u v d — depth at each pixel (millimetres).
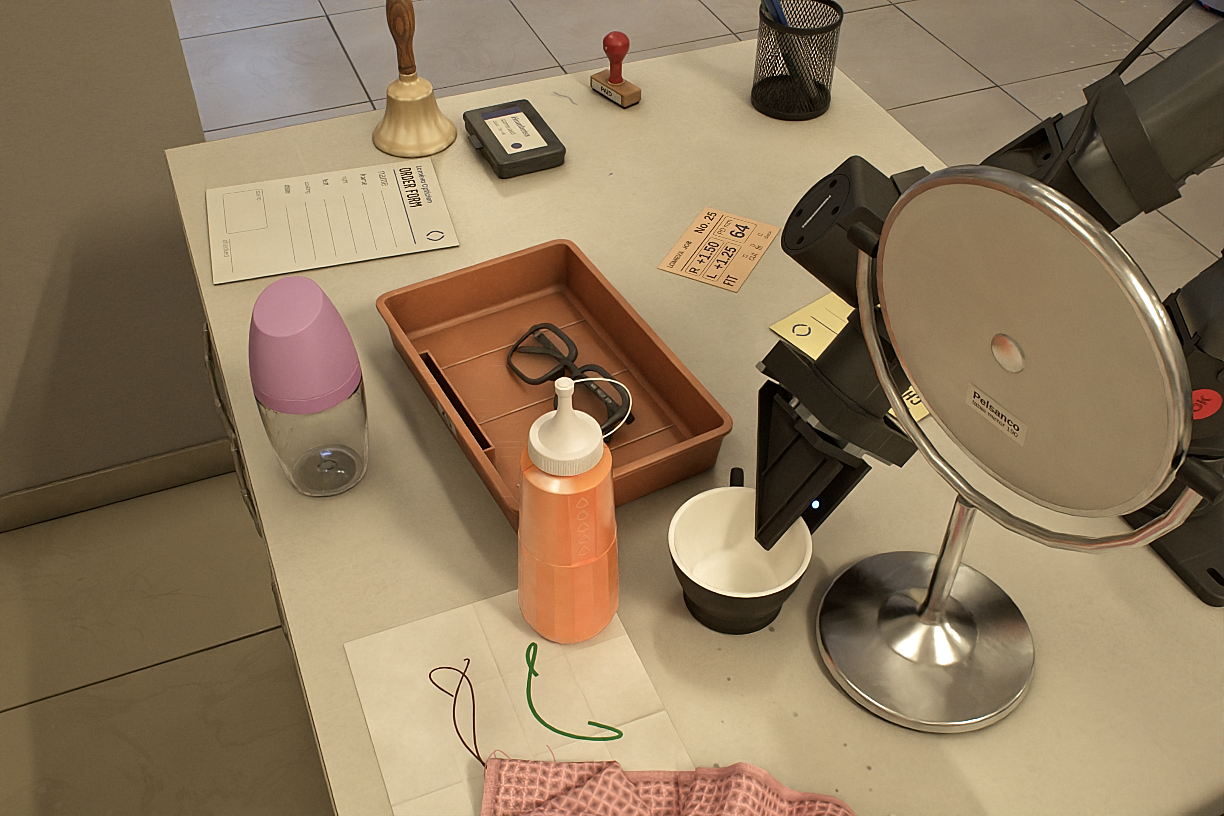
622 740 706
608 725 713
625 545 814
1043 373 572
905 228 609
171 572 1741
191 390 1764
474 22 3008
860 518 833
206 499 1844
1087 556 810
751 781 651
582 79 1277
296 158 1160
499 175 1133
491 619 767
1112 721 719
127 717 1568
